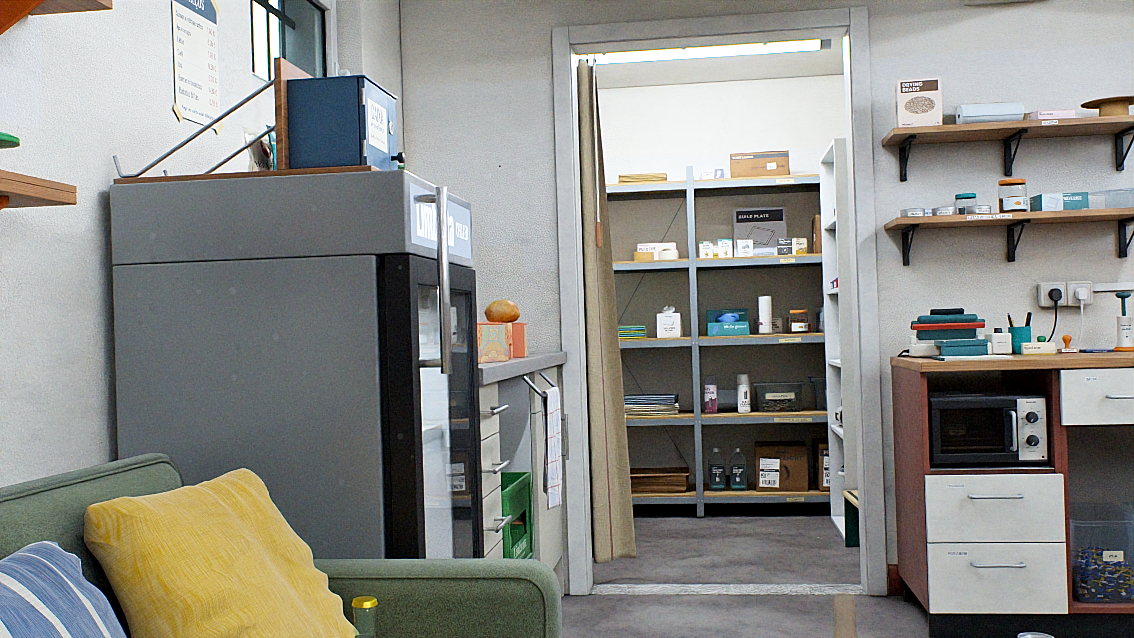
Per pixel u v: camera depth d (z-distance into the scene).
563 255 3.958
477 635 1.730
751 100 5.809
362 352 1.930
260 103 2.751
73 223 1.919
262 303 1.954
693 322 5.450
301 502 1.944
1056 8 3.749
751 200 5.808
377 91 2.049
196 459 1.970
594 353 4.171
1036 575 3.188
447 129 4.029
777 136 5.791
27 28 1.806
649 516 5.545
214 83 2.485
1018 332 3.608
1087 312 3.735
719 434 5.828
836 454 5.282
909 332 3.812
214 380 1.966
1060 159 3.747
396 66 3.994
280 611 1.498
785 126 5.785
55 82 1.879
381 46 3.814
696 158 5.847
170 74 2.288
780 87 5.789
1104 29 3.729
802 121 5.774
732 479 5.518
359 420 1.930
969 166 3.786
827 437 5.755
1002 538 3.200
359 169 1.947
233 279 1.961
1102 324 3.728
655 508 5.781
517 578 1.739
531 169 3.988
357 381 1.931
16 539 1.305
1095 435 3.731
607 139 5.909
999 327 3.773
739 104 5.817
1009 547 3.198
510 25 3.999
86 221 1.960
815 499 5.373
